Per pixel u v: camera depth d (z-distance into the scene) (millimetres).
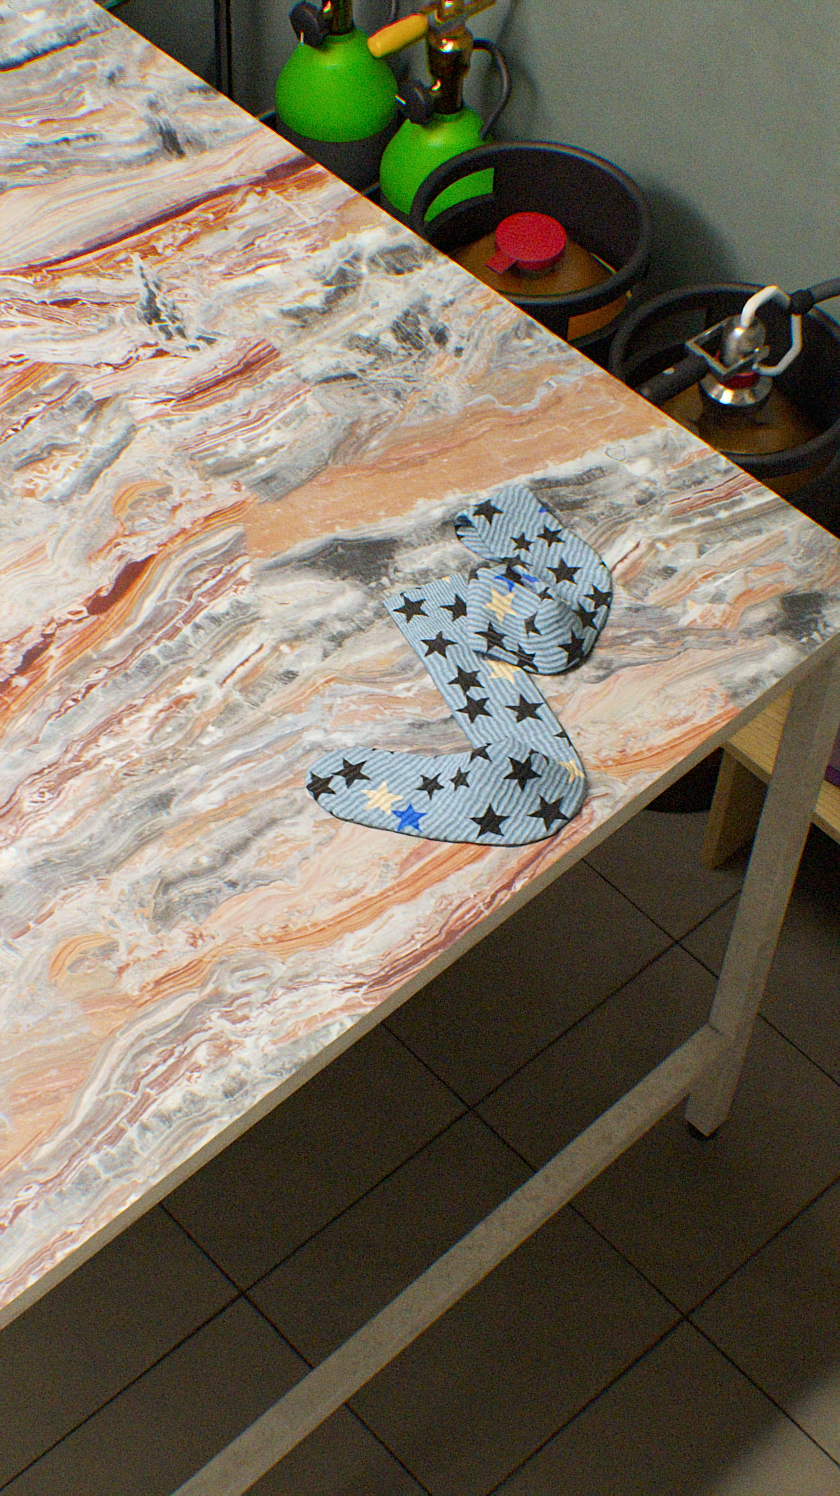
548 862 1615
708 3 2371
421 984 1609
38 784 1642
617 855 2660
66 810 1630
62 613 1731
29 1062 1517
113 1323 2326
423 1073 2494
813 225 2434
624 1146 2233
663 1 2419
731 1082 2371
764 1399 2297
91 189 1997
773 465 2235
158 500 1797
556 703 1694
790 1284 2366
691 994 2557
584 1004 2547
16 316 1908
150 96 2069
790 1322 2343
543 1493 2238
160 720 1677
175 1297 2343
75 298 1921
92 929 1575
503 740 1622
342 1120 2460
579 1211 2408
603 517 1798
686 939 2598
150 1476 2238
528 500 1789
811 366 2392
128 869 1604
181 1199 2404
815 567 1774
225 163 2021
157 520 1785
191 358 1885
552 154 2487
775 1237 2396
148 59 2098
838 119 2323
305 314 1917
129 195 1994
